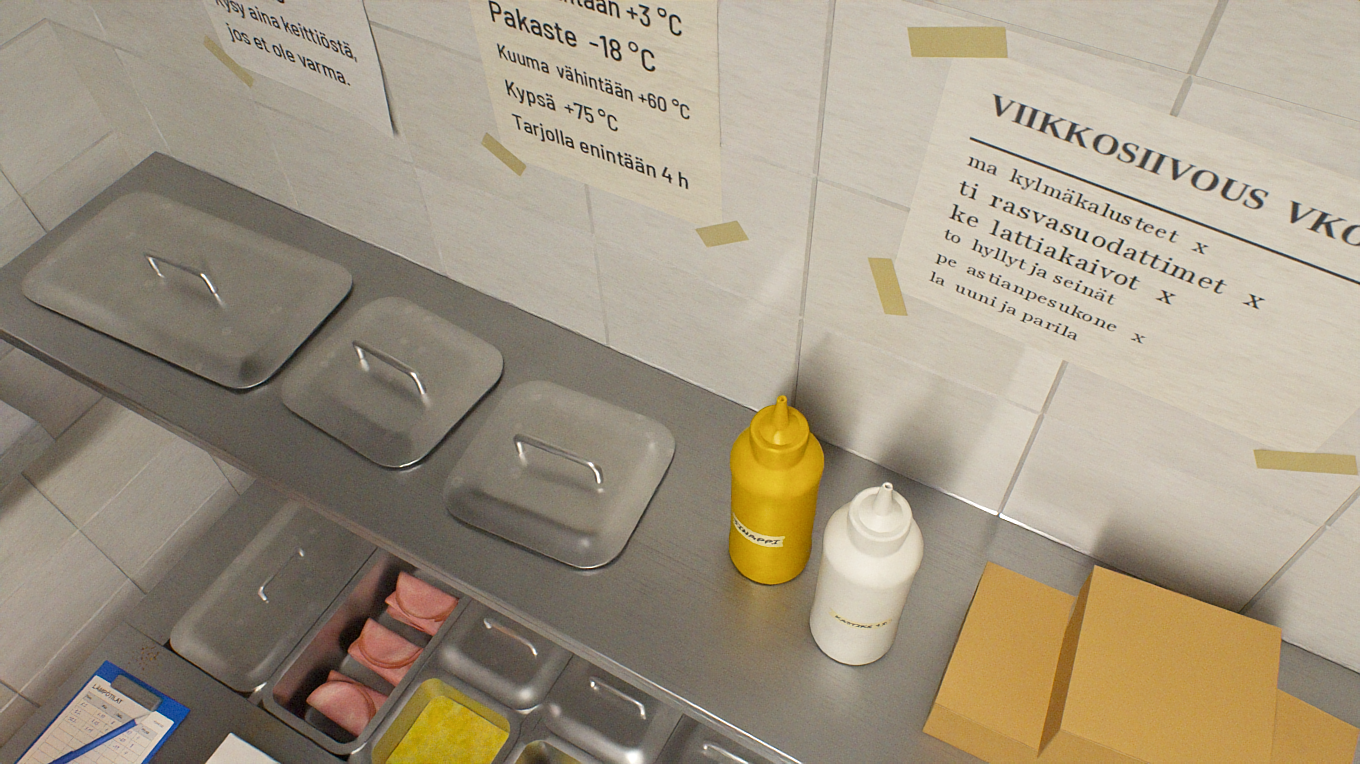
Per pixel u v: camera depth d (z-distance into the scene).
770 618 0.825
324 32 0.859
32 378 1.244
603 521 0.870
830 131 0.666
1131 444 0.736
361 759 1.352
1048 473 0.807
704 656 0.807
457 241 1.001
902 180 0.665
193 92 1.049
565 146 0.811
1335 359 0.599
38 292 1.047
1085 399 0.727
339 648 1.513
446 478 0.911
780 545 0.788
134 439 1.423
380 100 0.881
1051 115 0.576
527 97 0.791
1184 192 0.569
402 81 0.857
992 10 0.549
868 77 0.620
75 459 1.347
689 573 0.851
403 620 1.552
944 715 0.728
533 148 0.833
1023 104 0.580
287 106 0.977
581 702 1.383
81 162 1.192
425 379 0.966
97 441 1.368
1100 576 0.707
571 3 0.696
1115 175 0.583
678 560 0.858
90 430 1.350
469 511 0.883
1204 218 0.575
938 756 0.757
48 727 1.379
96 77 1.133
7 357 1.204
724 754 1.316
